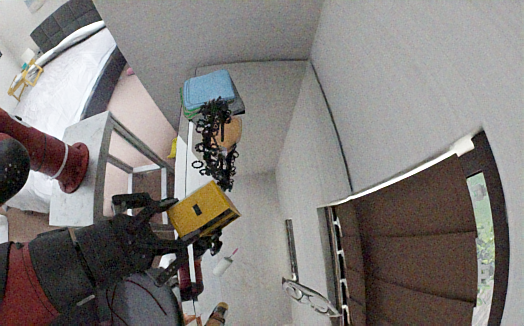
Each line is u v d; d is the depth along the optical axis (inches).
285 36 18.64
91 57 40.95
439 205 7.73
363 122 12.86
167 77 22.08
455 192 6.52
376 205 14.59
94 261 4.51
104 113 21.77
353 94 13.61
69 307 2.92
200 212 10.15
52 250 3.29
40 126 26.77
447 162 6.98
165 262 38.85
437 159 7.92
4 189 4.42
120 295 15.48
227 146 16.23
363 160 13.46
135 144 30.28
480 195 4.77
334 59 15.51
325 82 18.56
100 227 5.66
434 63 5.44
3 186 4.32
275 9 15.17
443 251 6.80
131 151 50.42
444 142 5.87
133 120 54.66
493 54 2.20
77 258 3.95
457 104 4.77
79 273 3.74
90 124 21.09
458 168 6.22
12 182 5.33
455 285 5.22
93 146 19.72
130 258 6.34
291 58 22.00
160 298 16.24
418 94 7.05
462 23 3.01
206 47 18.89
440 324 4.97
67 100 33.75
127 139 28.34
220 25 16.39
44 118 27.72
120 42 14.77
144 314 14.96
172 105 27.89
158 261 39.47
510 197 2.33
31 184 21.86
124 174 47.62
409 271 9.66
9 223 33.04
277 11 15.42
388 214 12.94
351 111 14.39
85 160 18.51
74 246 4.32
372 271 14.72
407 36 6.52
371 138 12.09
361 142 13.51
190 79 18.67
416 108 7.41
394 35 7.44
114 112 56.15
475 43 2.84
